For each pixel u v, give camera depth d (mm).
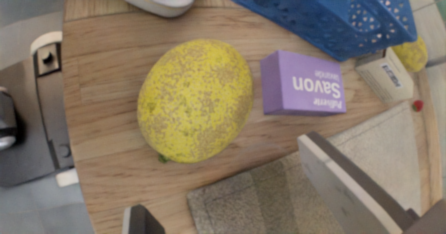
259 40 252
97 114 177
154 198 188
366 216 60
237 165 223
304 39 279
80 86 172
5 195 697
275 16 258
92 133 173
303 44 279
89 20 179
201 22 226
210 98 143
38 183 793
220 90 146
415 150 362
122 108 186
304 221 234
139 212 88
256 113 238
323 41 272
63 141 706
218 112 146
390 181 313
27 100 685
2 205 678
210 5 233
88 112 174
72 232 828
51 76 722
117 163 179
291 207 230
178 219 193
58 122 721
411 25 218
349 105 301
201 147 150
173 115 139
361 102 314
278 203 224
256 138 234
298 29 265
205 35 226
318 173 90
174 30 213
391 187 314
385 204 55
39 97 694
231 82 150
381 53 278
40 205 780
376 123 309
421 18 410
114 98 184
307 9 225
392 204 54
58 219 809
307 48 281
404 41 223
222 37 233
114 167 178
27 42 819
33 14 833
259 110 240
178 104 139
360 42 248
